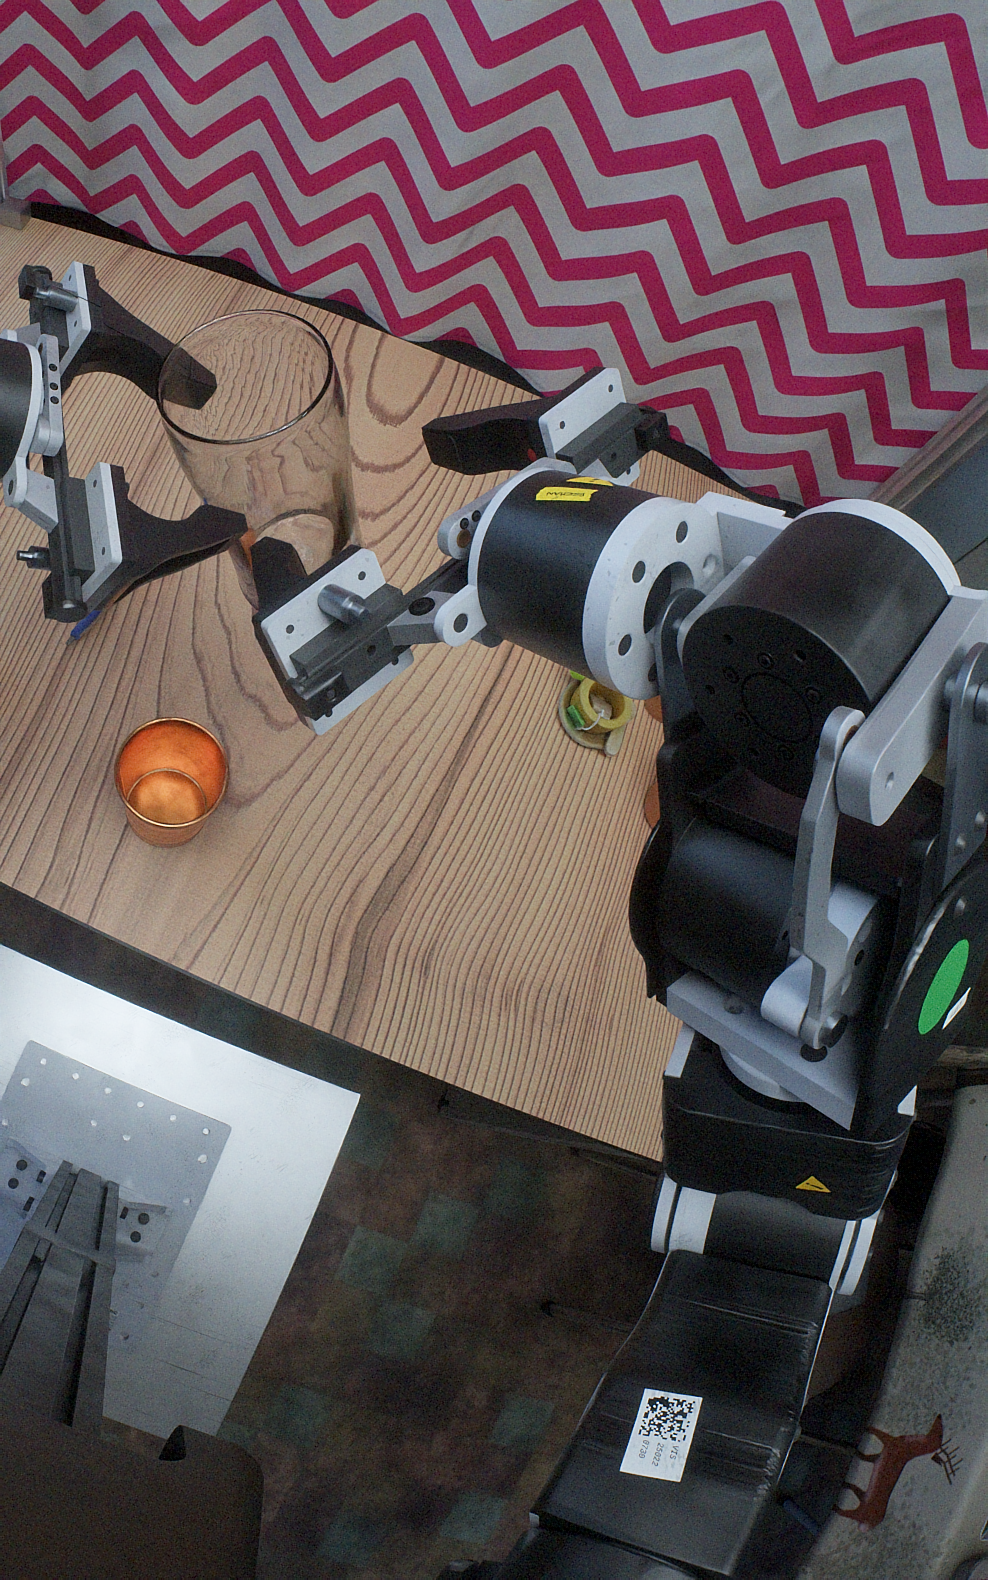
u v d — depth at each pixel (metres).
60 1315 0.348
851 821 0.179
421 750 0.708
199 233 0.913
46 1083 0.797
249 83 0.732
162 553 0.324
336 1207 1.157
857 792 0.136
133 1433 1.012
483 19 0.562
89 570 0.308
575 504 0.219
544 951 0.641
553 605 0.219
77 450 0.823
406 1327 1.078
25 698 0.720
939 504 0.987
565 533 0.216
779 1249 0.211
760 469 0.802
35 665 0.732
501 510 0.238
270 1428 1.016
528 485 0.237
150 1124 0.783
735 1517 0.130
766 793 0.204
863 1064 0.176
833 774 0.141
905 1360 0.518
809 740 0.165
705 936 0.205
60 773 0.695
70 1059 0.807
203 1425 0.668
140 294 0.913
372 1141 1.197
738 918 0.195
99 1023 0.831
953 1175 0.599
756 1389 0.164
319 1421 1.019
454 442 0.327
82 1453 0.174
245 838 0.677
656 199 0.623
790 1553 0.825
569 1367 1.037
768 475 0.803
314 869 0.668
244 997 0.631
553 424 0.273
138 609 0.755
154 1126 0.783
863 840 0.171
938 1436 0.420
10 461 0.317
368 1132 1.203
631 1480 0.154
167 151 0.820
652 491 0.826
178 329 0.891
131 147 0.845
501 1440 0.992
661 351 0.753
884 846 0.166
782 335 0.678
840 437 0.722
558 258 0.744
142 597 0.760
